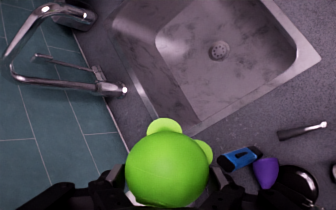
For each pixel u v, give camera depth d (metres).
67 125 0.633
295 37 0.509
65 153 0.583
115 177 0.169
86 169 0.597
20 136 0.528
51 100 0.643
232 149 0.571
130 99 0.732
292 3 0.514
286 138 0.498
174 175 0.169
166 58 0.890
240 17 0.761
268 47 0.715
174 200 0.173
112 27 0.779
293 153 0.506
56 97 0.660
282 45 0.694
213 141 0.595
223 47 0.790
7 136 0.506
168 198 0.172
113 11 0.778
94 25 0.822
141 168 0.174
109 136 0.711
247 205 0.148
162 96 0.749
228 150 0.576
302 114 0.500
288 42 0.684
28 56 0.671
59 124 0.618
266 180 0.463
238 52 0.764
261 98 0.543
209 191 0.194
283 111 0.519
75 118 0.664
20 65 0.635
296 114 0.506
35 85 0.545
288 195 0.476
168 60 0.885
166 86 0.799
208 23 0.816
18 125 0.539
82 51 0.848
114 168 0.186
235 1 0.769
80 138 0.637
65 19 0.753
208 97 0.805
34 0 0.825
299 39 0.505
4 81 0.574
